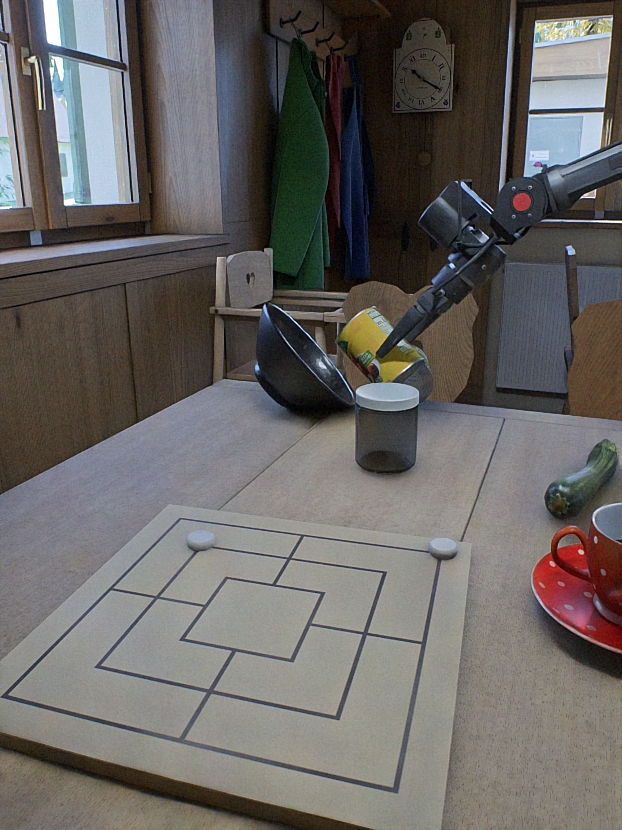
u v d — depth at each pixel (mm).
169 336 1870
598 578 467
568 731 387
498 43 2822
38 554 589
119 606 493
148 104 2031
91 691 407
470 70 2898
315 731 375
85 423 1576
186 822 332
